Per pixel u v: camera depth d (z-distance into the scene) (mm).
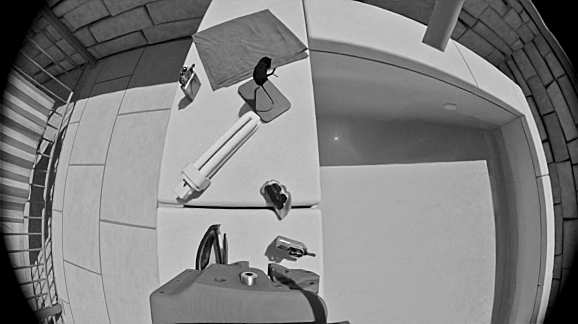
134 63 831
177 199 221
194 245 210
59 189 576
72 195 592
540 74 513
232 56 282
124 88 783
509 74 797
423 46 385
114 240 594
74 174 620
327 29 337
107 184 651
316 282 62
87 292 477
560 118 422
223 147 219
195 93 255
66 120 676
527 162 480
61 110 682
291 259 221
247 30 304
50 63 606
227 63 277
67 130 664
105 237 587
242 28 304
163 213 213
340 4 379
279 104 267
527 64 603
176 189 200
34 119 382
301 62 300
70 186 599
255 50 291
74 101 714
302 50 299
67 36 465
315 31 330
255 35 302
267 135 258
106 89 767
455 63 400
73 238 537
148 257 609
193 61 277
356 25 357
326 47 350
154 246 627
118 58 829
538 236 371
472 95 445
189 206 257
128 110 756
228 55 282
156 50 871
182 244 207
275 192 225
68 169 617
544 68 463
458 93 453
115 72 801
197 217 219
